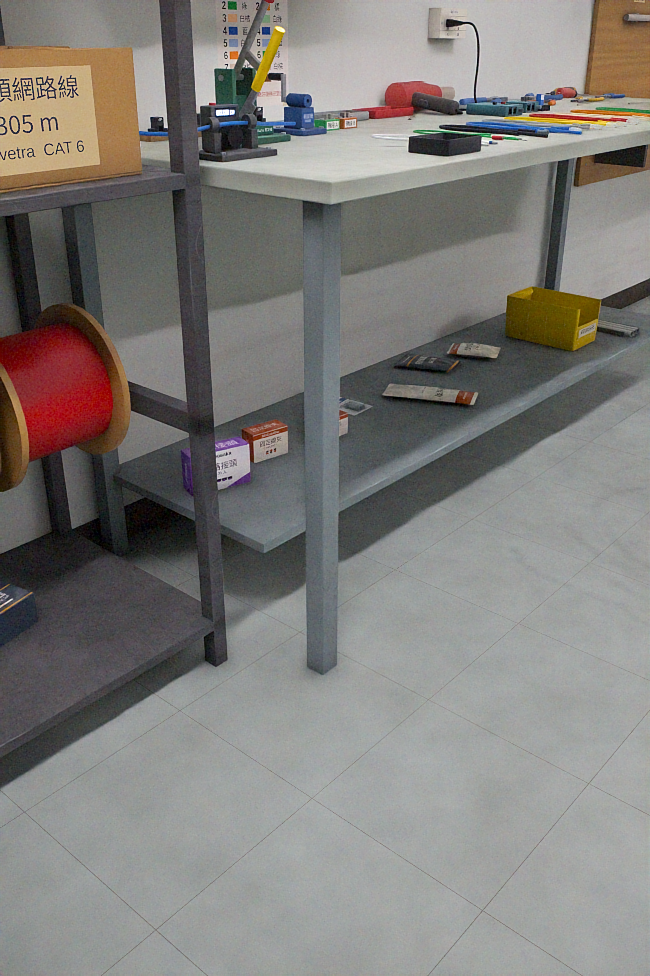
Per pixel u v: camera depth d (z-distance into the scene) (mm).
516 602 1837
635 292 3845
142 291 1893
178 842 1290
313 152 1492
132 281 1866
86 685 1444
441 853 1274
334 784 1391
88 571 1748
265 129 1618
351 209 2315
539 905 1198
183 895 1210
